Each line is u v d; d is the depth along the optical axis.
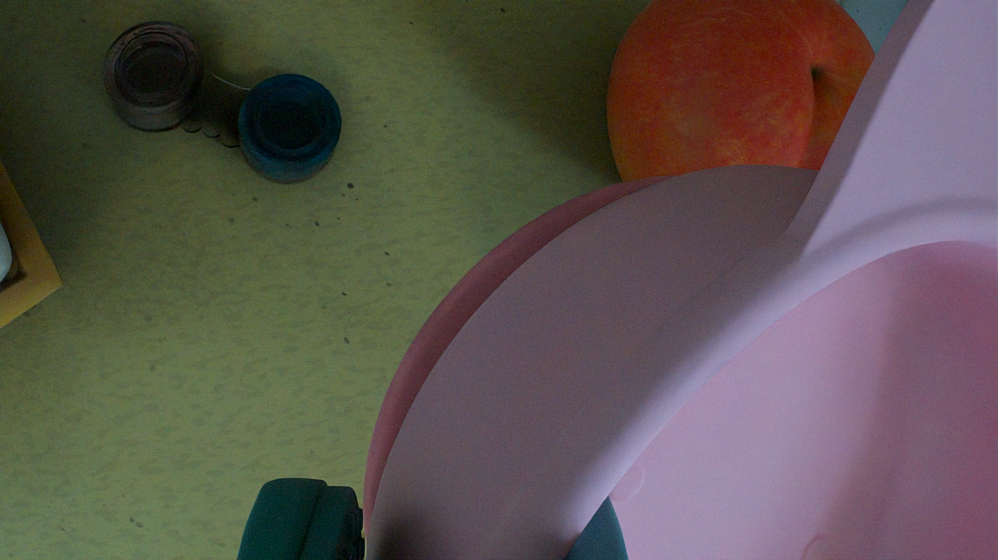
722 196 0.090
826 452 0.126
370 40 0.233
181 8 0.217
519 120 0.243
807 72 0.189
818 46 0.192
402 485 0.092
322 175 0.222
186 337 0.203
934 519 0.137
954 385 0.129
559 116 0.247
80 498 0.187
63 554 0.183
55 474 0.186
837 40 0.193
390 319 0.221
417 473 0.089
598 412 0.067
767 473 0.121
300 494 0.081
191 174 0.210
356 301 0.219
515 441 0.075
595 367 0.073
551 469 0.067
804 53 0.189
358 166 0.225
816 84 0.193
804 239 0.070
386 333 0.220
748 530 0.123
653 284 0.078
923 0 0.070
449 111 0.237
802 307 0.115
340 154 0.224
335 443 0.210
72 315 0.194
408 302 0.223
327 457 0.209
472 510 0.075
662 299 0.074
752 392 0.115
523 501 0.067
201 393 0.202
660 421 0.067
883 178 0.071
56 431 0.188
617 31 0.260
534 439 0.073
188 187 0.210
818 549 0.131
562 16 0.255
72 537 0.184
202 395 0.202
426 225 0.228
